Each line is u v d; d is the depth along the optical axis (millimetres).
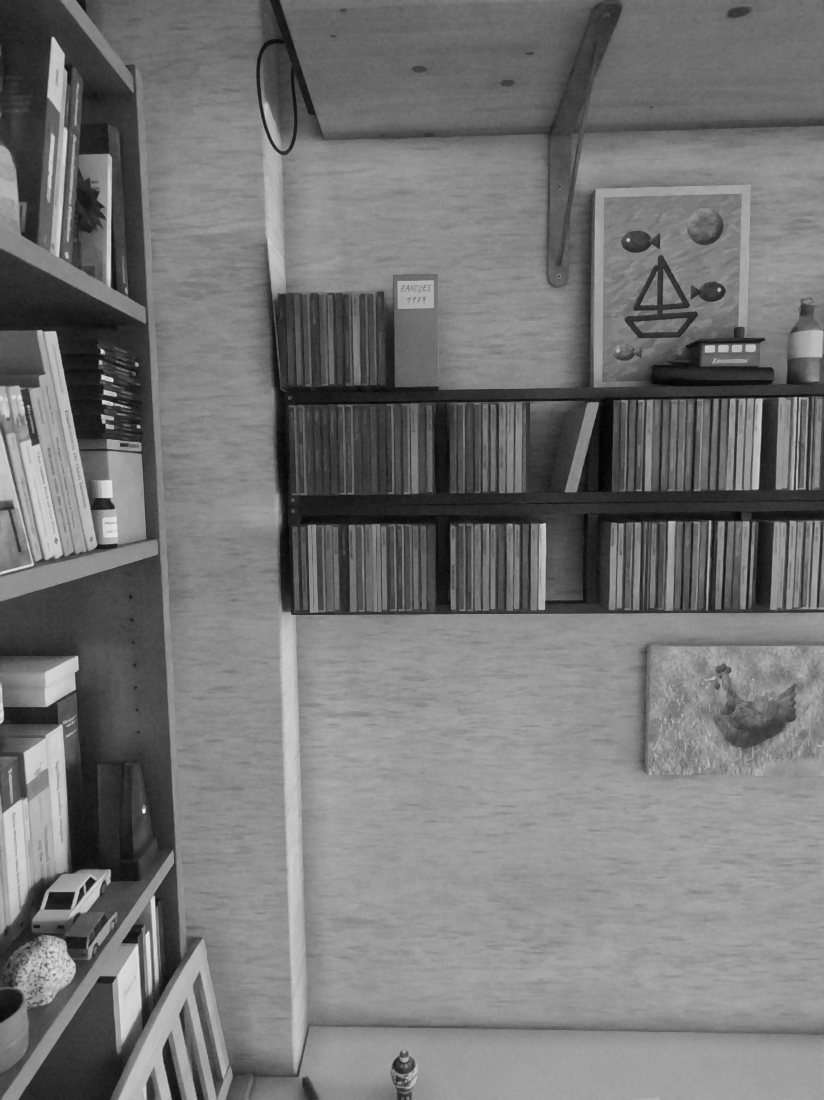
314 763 1156
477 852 1164
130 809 903
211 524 1011
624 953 1175
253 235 964
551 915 1172
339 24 776
